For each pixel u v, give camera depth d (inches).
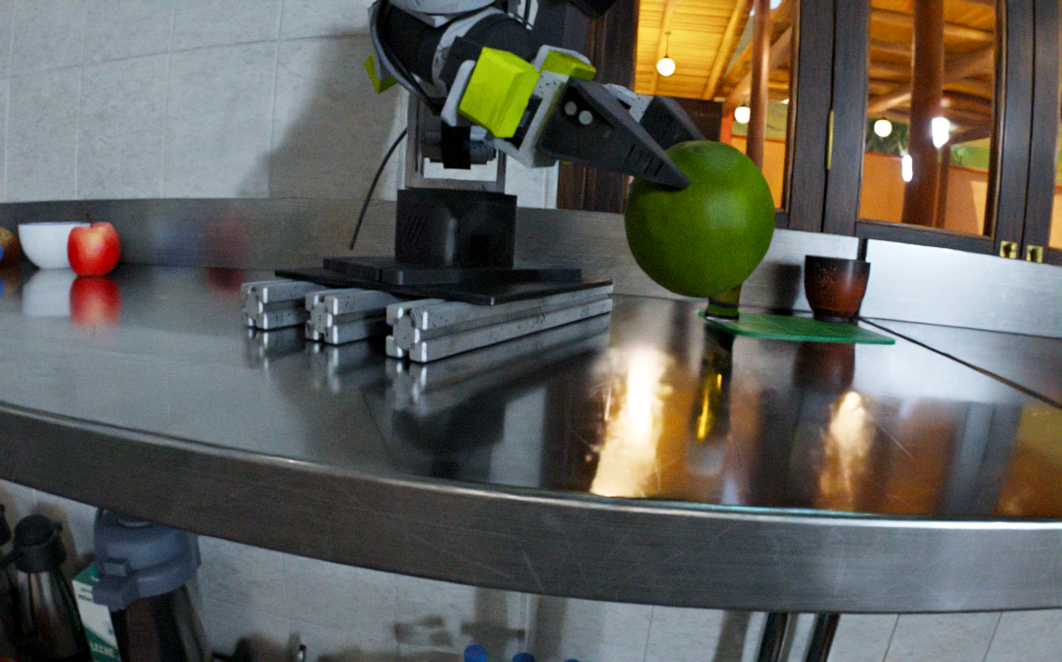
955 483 8.40
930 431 10.99
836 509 7.53
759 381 14.35
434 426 9.88
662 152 9.90
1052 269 27.50
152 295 21.40
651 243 10.66
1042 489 8.10
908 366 17.39
